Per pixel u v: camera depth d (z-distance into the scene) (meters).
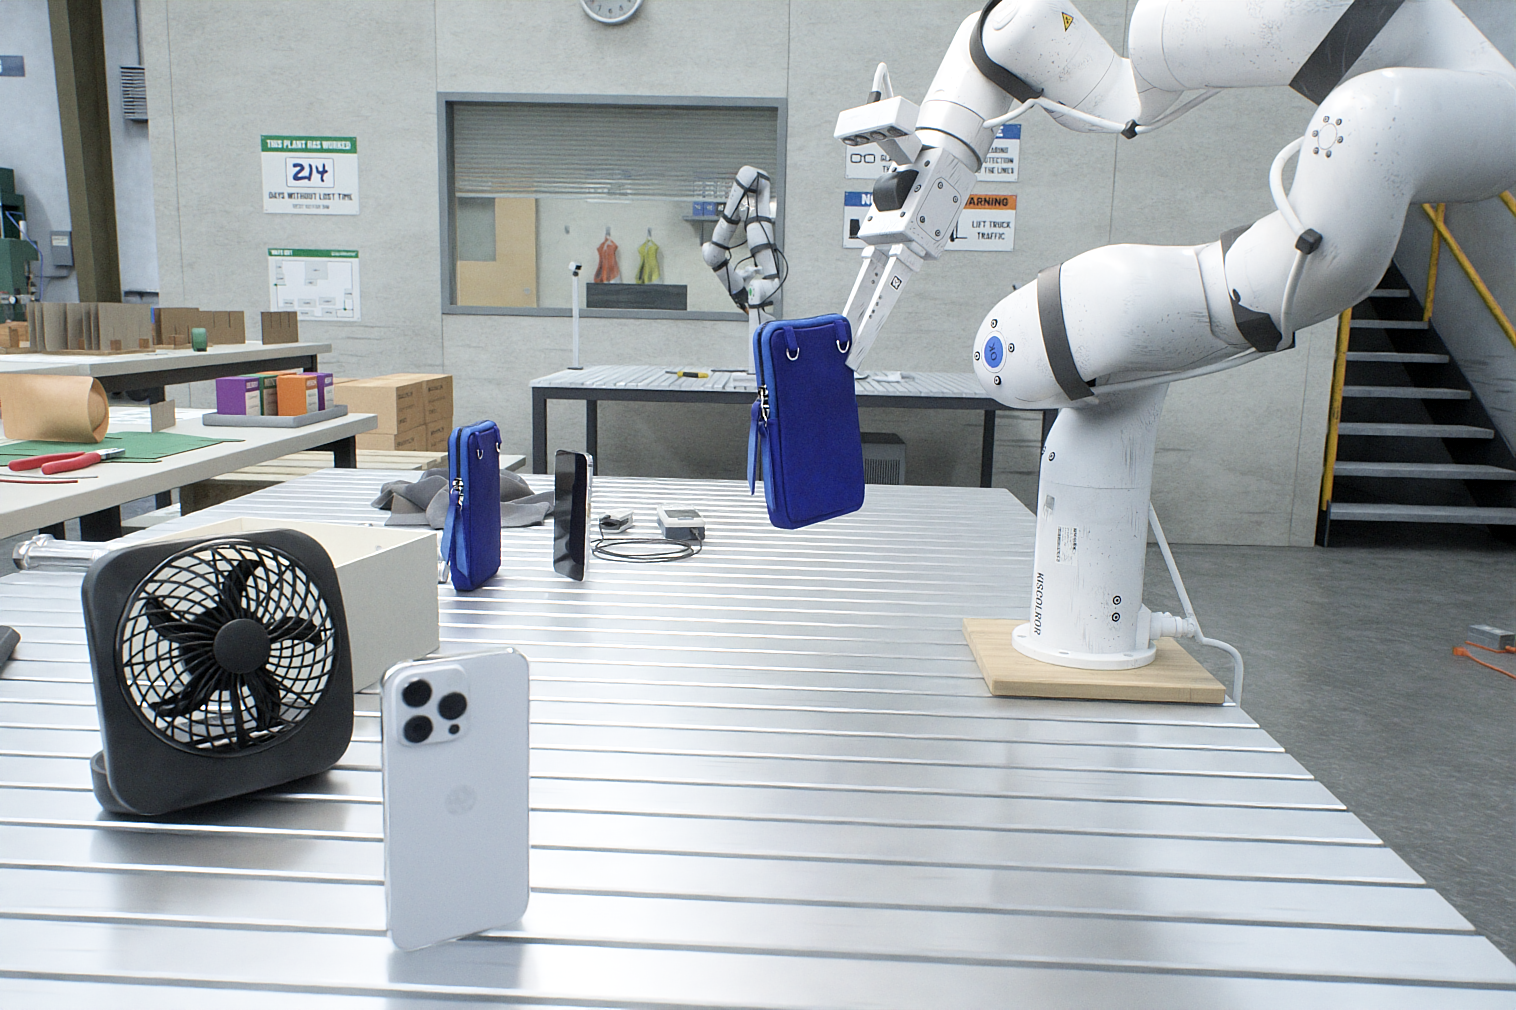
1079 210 5.273
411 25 5.234
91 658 0.677
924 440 5.474
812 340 0.994
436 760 0.555
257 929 0.593
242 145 5.349
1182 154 5.217
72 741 0.820
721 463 5.525
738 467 5.526
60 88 12.868
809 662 1.042
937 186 1.027
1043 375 0.908
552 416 5.514
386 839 0.551
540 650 1.058
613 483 2.034
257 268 5.442
